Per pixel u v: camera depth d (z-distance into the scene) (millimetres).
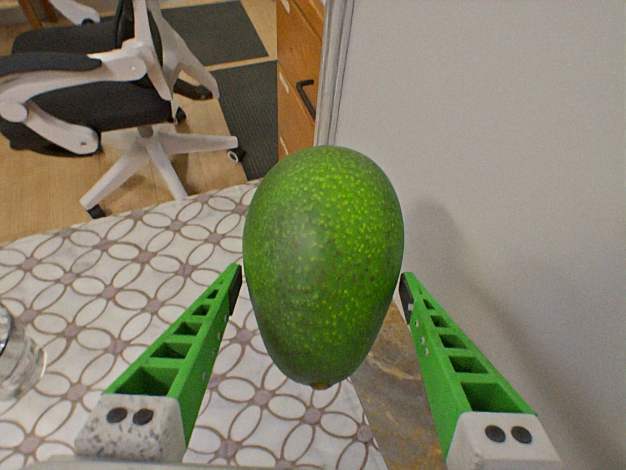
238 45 2083
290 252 137
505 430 89
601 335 203
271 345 150
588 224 193
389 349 419
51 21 2091
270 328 147
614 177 175
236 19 2220
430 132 297
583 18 168
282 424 372
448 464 100
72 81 870
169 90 1040
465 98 251
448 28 248
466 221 285
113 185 1401
